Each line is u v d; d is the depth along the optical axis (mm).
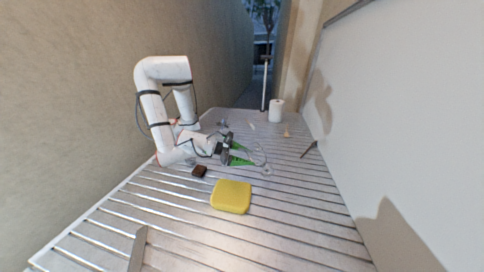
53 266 406
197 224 498
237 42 3685
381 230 381
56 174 634
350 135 565
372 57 488
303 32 1323
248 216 518
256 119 1312
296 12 1252
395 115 377
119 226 499
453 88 263
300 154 832
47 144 598
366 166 461
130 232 481
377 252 386
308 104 1205
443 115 274
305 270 385
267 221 501
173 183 664
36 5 537
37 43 548
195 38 1664
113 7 792
